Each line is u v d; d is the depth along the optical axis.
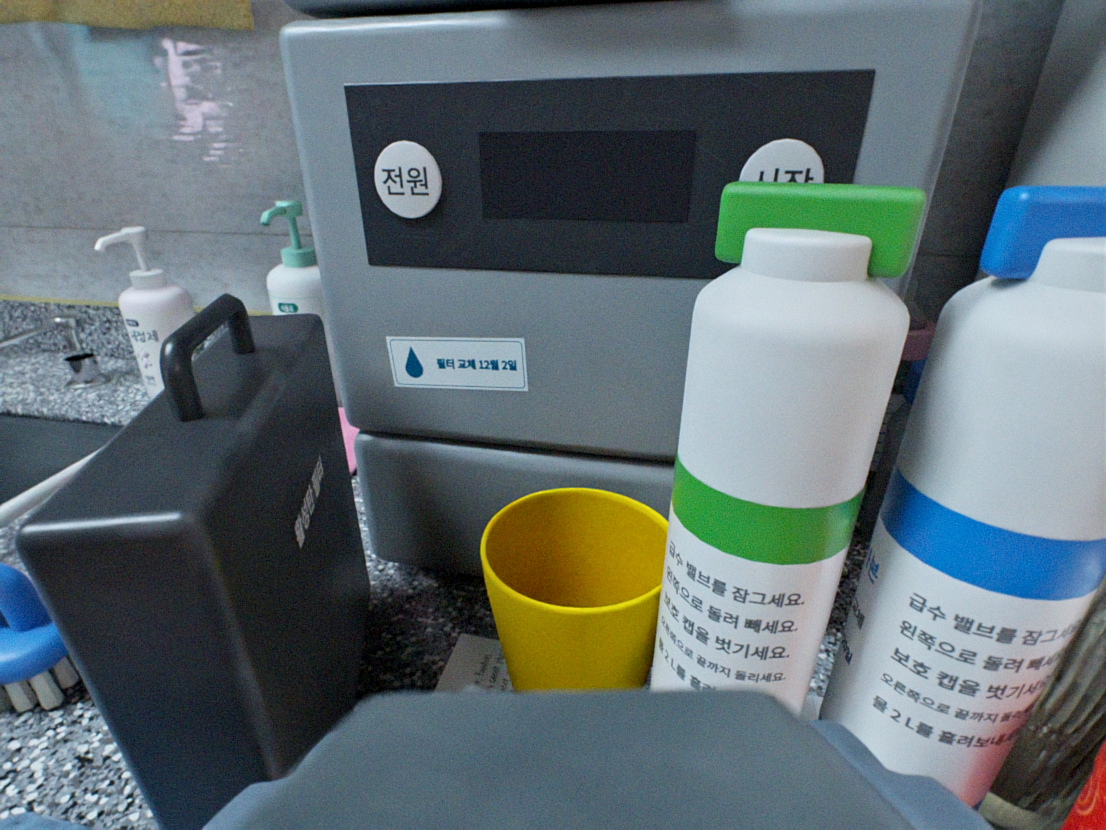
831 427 0.139
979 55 0.426
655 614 0.227
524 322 0.272
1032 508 0.136
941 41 0.195
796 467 0.144
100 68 0.580
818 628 0.174
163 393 0.194
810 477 0.144
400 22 0.230
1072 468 0.129
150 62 0.566
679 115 0.220
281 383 0.208
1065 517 0.134
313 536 0.232
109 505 0.136
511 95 0.230
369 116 0.246
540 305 0.266
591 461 0.300
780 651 0.171
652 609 0.224
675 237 0.240
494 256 0.260
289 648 0.191
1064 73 0.366
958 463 0.144
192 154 0.597
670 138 0.224
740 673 0.176
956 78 0.199
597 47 0.217
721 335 0.142
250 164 0.588
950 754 0.171
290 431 0.212
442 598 0.353
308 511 0.227
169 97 0.577
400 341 0.290
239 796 0.100
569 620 0.215
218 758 0.166
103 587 0.136
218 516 0.144
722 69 0.212
